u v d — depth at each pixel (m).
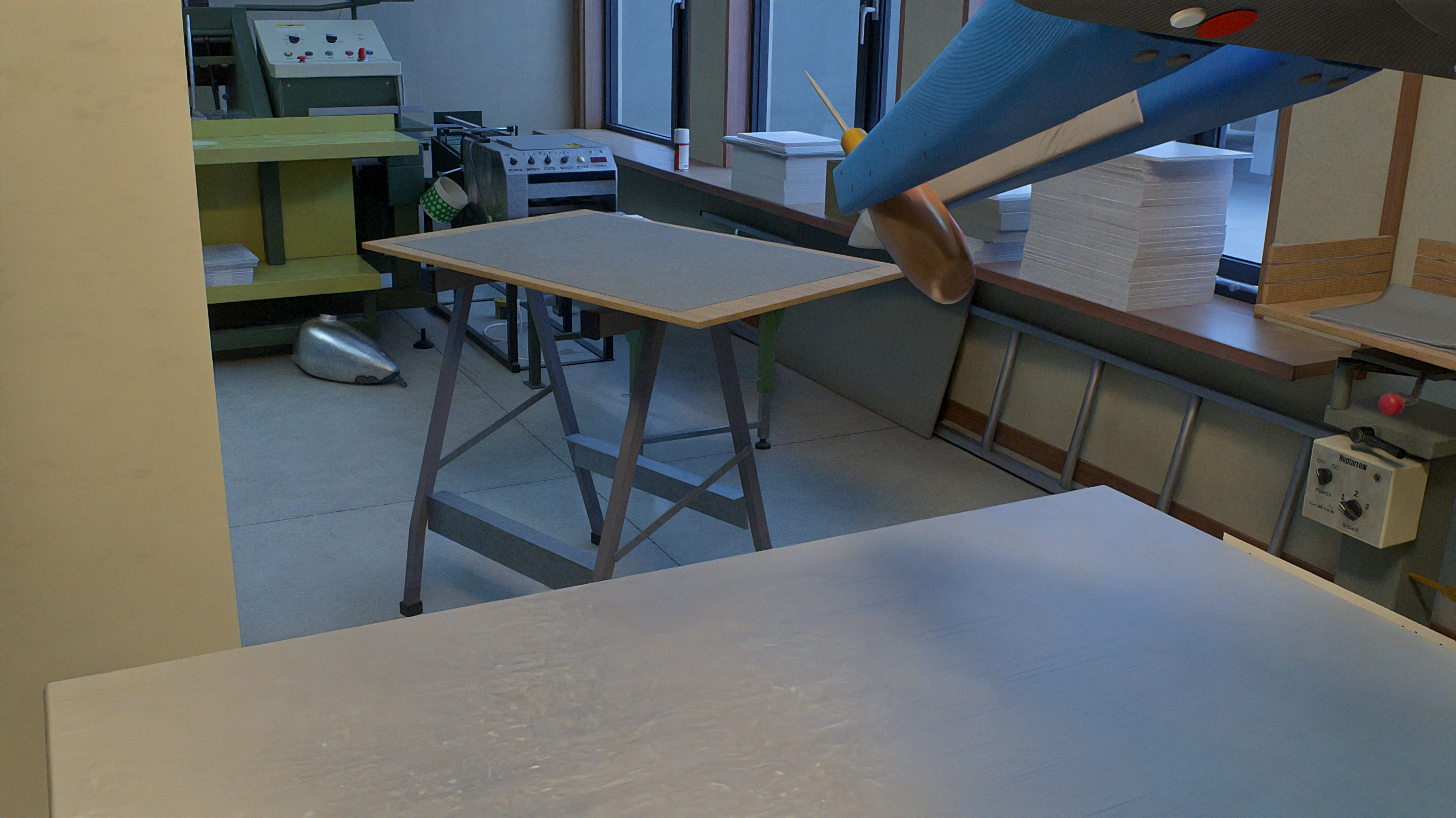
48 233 0.831
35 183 0.819
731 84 5.345
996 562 0.401
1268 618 0.367
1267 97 0.273
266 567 3.086
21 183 0.816
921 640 0.352
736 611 0.366
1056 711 0.318
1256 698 0.325
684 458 3.861
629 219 2.903
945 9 4.022
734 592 0.378
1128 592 0.382
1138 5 0.207
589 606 0.367
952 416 4.228
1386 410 1.988
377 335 5.118
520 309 5.566
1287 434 3.068
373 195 5.377
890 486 3.678
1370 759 0.298
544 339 2.959
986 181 0.332
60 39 0.803
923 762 0.296
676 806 0.278
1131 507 0.446
